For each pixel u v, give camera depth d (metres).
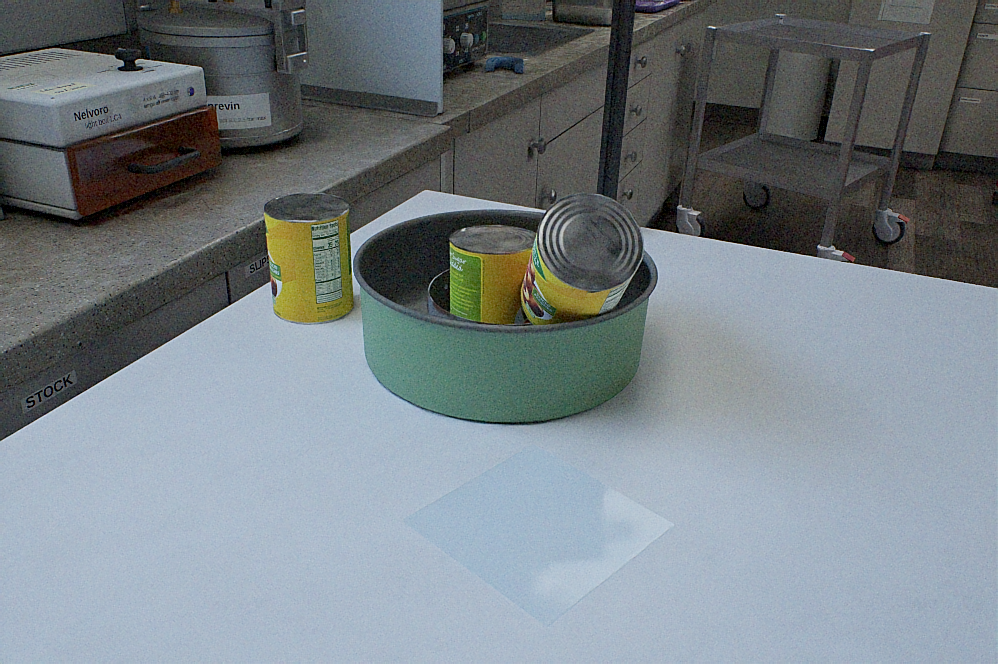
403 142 1.299
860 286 0.928
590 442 0.652
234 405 0.680
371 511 0.572
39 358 0.745
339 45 1.475
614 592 0.514
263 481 0.596
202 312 0.960
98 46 1.487
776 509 0.588
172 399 0.685
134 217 0.982
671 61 3.065
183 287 0.894
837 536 0.566
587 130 2.298
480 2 1.775
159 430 0.646
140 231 0.945
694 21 3.290
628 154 2.736
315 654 0.466
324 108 1.470
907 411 0.706
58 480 0.590
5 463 0.604
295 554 0.534
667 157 3.351
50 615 0.484
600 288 0.599
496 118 1.609
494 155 1.742
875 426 0.685
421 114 1.447
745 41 3.076
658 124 3.082
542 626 0.489
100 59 1.091
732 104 5.277
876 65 4.369
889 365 0.774
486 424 0.668
